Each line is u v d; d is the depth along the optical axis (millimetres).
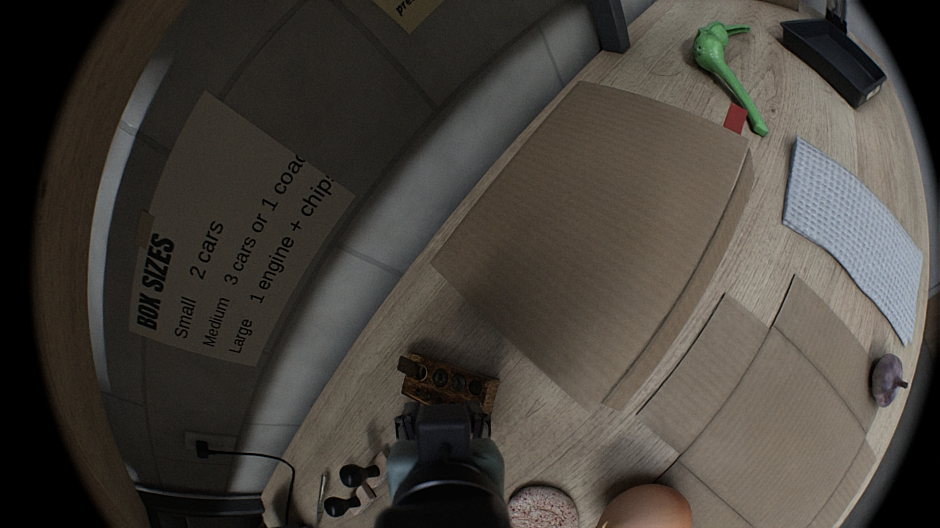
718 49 213
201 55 100
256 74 152
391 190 326
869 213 91
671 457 179
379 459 297
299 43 161
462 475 84
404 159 313
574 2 294
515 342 193
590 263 186
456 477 82
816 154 146
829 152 145
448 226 387
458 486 79
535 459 236
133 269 129
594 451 214
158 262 155
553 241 205
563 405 244
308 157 236
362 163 281
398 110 270
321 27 163
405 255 401
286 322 318
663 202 173
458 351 316
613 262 179
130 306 133
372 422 341
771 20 200
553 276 196
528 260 209
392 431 321
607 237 186
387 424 328
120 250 109
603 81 346
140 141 92
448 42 250
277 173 221
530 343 188
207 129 145
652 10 351
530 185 231
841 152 131
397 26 207
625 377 153
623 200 188
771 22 201
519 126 394
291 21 141
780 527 75
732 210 152
